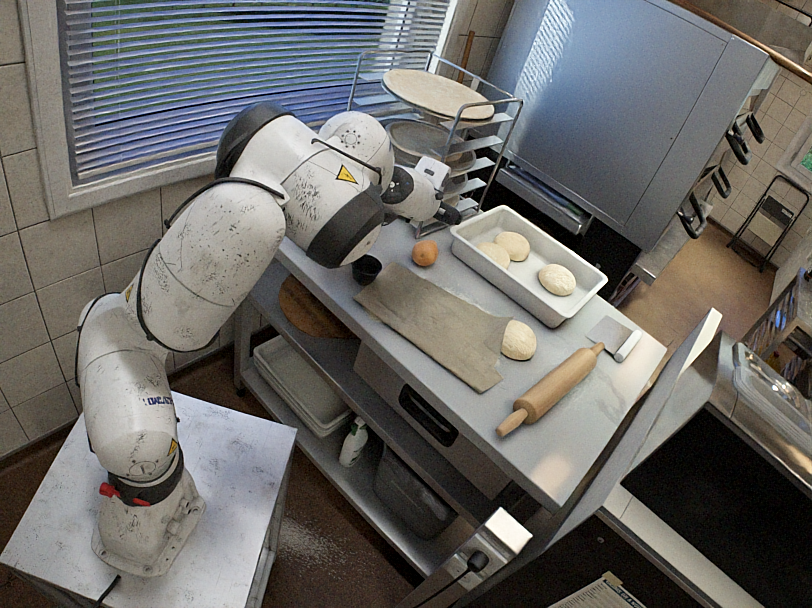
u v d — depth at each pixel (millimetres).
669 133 1562
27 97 821
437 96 1301
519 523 925
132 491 642
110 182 1105
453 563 1018
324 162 523
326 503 1653
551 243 1455
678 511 661
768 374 786
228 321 1843
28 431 1341
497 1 1769
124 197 1162
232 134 506
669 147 1581
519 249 1418
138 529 653
